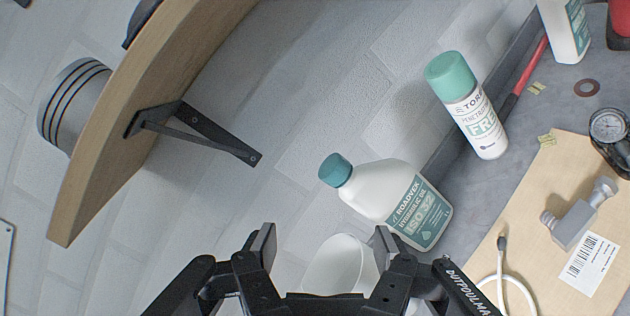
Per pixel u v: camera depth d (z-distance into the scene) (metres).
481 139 0.408
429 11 0.407
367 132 0.440
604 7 0.391
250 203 0.386
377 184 0.343
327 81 0.376
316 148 0.407
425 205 0.395
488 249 0.365
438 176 0.498
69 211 0.111
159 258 0.337
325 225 0.466
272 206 0.405
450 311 0.104
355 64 0.386
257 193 0.387
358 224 0.502
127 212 0.291
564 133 0.359
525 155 0.400
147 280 0.335
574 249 0.278
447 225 0.443
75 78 0.122
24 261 0.211
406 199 0.370
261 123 0.352
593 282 0.242
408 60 0.425
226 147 0.287
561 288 0.267
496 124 0.395
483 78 0.525
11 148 0.172
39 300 0.234
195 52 0.191
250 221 0.395
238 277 0.090
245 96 0.328
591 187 0.295
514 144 0.425
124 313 0.325
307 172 0.413
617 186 0.267
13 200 0.188
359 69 0.392
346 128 0.419
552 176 0.345
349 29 0.359
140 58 0.110
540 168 0.365
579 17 0.341
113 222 0.284
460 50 0.469
